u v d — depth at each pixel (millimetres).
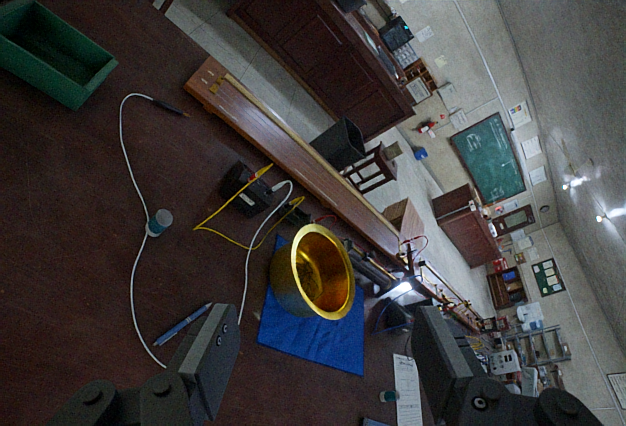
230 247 650
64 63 462
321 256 818
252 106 866
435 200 6268
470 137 6349
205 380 76
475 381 67
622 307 4707
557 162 5719
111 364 373
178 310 498
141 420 56
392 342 1031
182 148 643
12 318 300
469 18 4384
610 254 4370
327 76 3256
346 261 791
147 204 528
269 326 645
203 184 656
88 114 480
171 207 568
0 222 323
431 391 83
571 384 6042
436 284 1521
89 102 488
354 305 934
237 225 691
